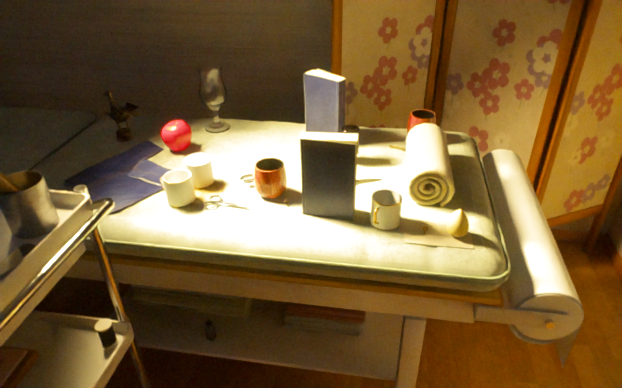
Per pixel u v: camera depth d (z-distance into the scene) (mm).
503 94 1538
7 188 697
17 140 1344
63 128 1415
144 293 1372
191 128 1382
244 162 1208
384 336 1287
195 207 1040
